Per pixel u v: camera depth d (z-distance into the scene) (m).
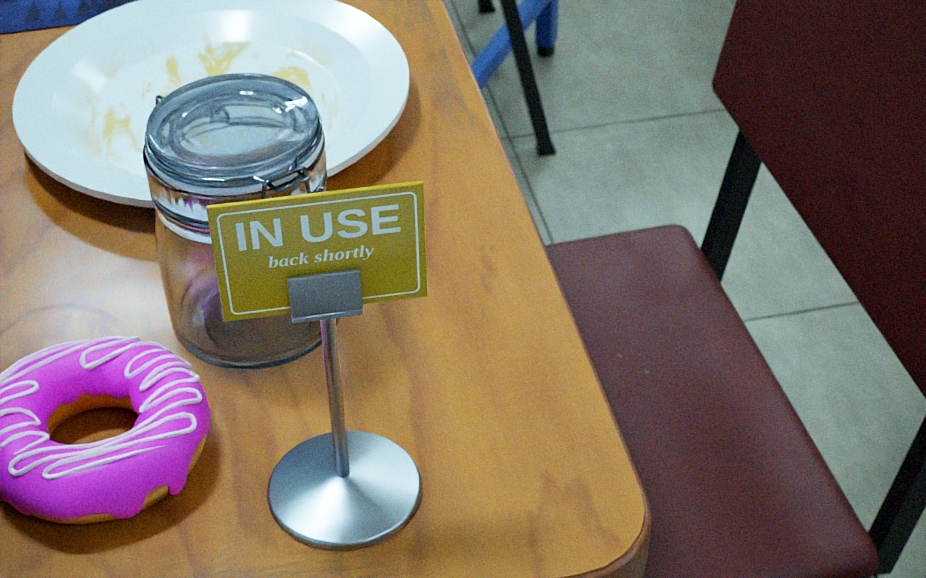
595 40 2.356
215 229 0.539
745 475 1.042
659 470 1.046
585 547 0.620
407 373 0.702
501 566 0.613
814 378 1.765
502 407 0.684
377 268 0.565
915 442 0.971
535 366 0.705
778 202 2.029
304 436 0.671
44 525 0.632
